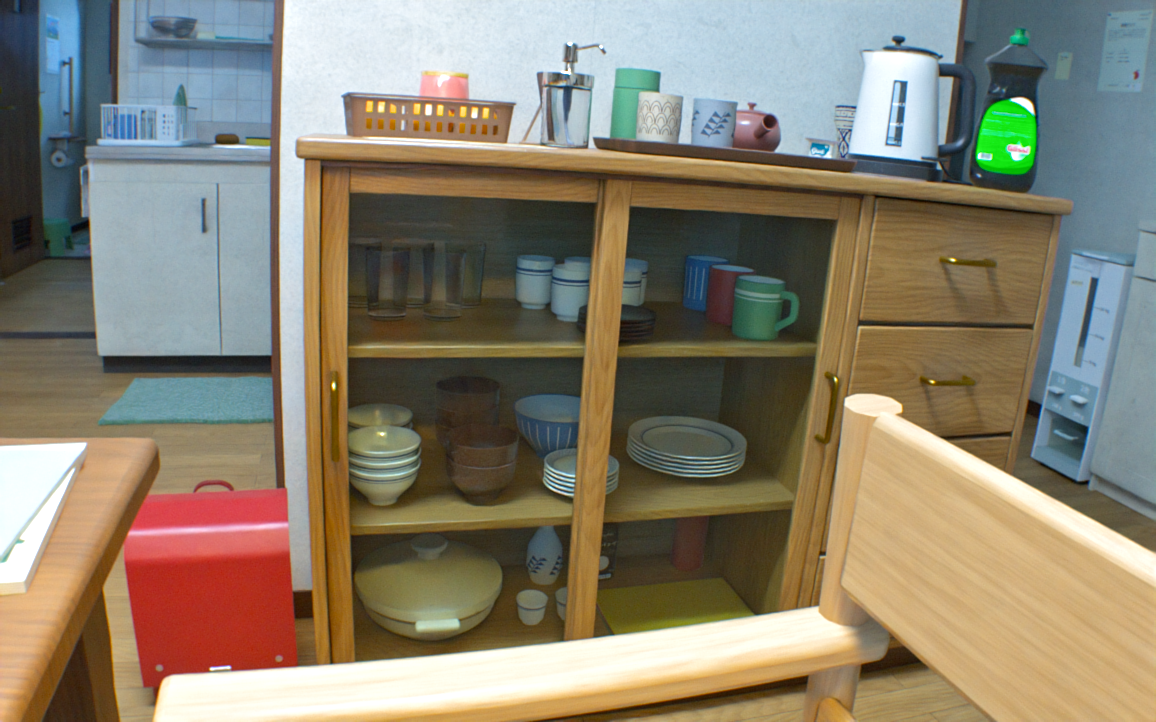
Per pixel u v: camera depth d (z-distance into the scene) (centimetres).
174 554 117.7
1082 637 27.5
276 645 126.8
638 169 106.3
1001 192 123.9
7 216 430.6
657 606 148.3
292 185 133.6
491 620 142.4
